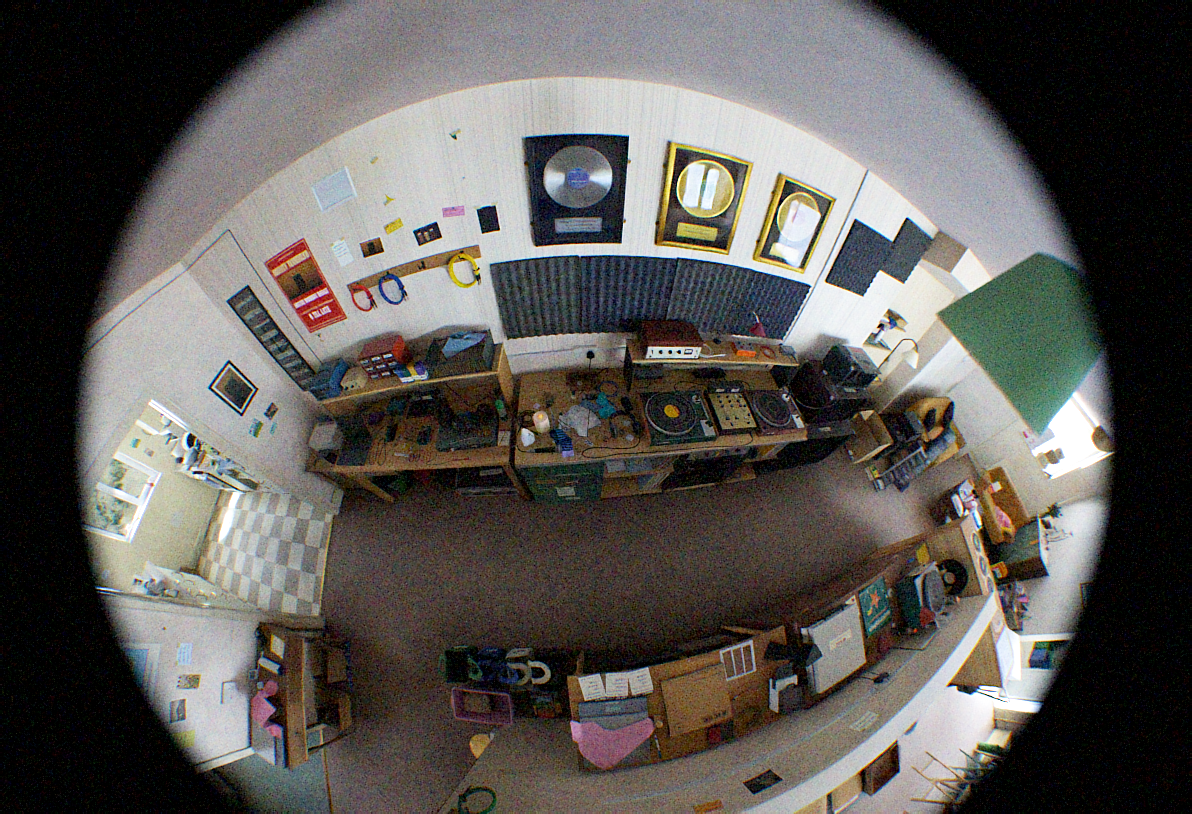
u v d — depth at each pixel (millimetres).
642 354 1544
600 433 1594
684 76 367
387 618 1568
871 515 2062
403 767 829
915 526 1905
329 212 634
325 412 1812
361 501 2108
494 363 1435
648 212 998
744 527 2102
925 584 792
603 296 1392
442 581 1813
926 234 683
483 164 717
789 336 1672
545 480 1721
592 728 789
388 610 1608
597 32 186
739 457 1832
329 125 272
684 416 1538
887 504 2112
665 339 1419
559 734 1054
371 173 581
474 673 1375
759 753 563
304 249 713
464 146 626
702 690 892
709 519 2152
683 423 1513
